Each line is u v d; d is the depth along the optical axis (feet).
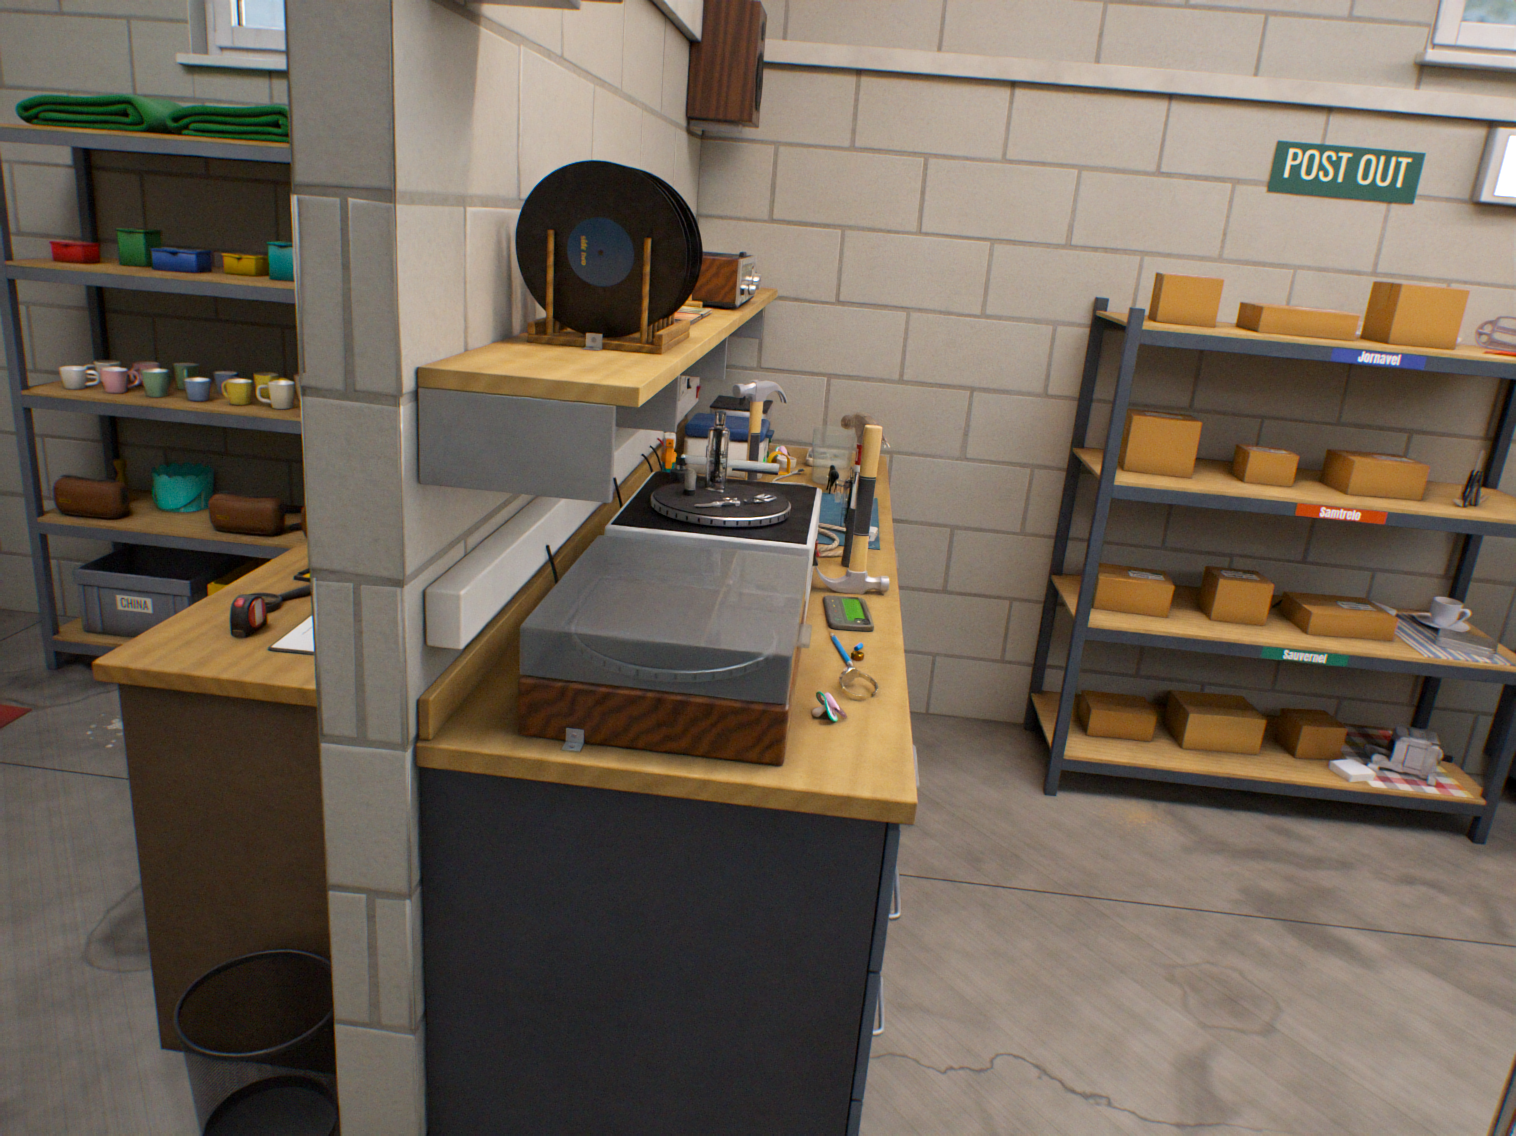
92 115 10.004
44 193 11.442
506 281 5.229
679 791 4.584
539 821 4.730
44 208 11.490
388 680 4.485
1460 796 10.386
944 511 11.578
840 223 10.796
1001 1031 7.476
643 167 8.104
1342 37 9.892
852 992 4.847
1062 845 9.858
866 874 4.658
